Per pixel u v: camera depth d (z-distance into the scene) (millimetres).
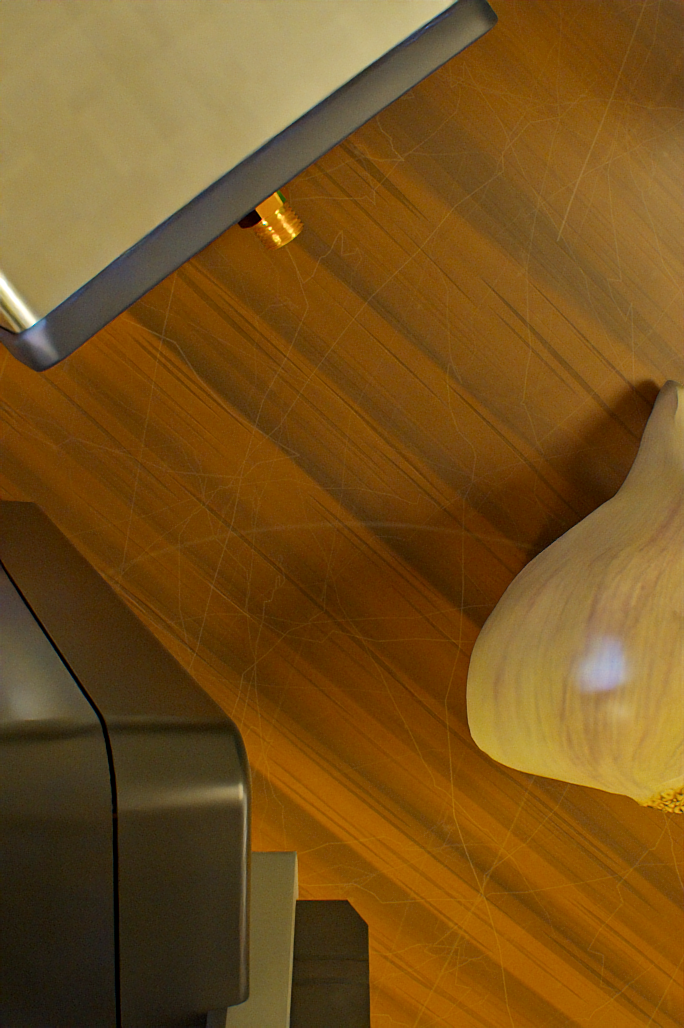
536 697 238
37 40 213
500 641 245
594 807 291
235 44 221
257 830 272
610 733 231
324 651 270
